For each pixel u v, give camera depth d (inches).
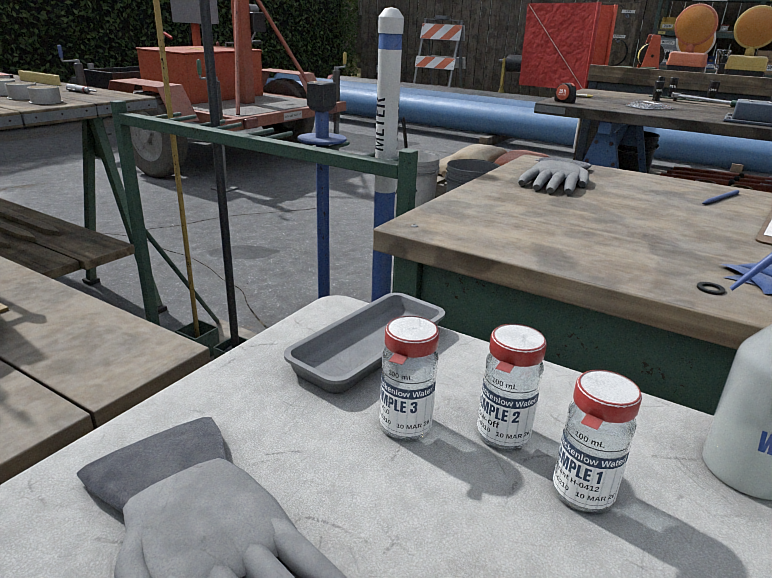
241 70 163.19
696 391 27.62
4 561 15.03
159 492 16.05
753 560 15.96
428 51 338.26
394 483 18.07
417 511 17.08
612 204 38.80
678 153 183.88
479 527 16.63
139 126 60.29
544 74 130.79
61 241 81.84
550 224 34.46
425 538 16.21
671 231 34.14
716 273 28.54
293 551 14.54
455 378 23.46
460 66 314.52
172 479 16.61
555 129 201.26
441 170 150.75
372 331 26.37
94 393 30.50
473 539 16.24
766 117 78.65
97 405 29.60
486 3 311.05
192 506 15.49
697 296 26.01
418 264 33.22
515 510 17.26
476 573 15.25
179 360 33.65
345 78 285.88
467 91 254.68
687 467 19.24
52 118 65.55
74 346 34.58
